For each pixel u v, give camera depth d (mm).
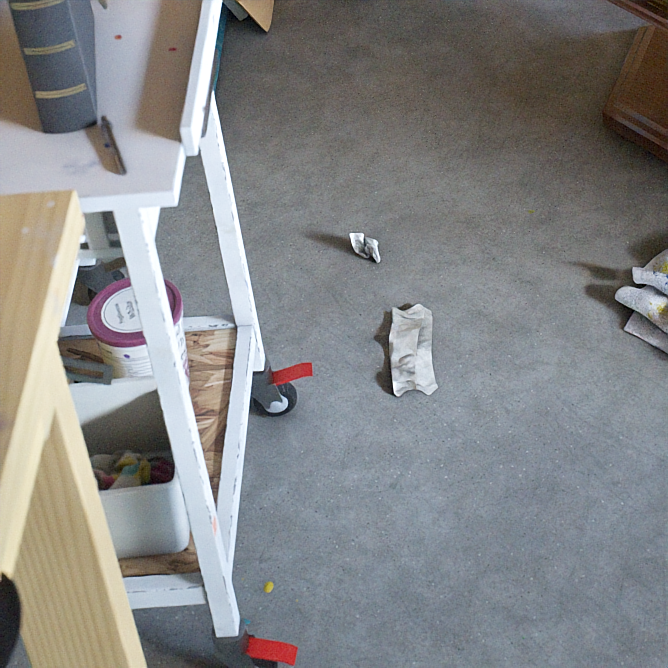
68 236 1293
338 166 2752
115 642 1530
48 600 1497
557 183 2667
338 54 3004
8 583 1139
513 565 2102
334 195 2695
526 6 3068
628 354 2363
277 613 2079
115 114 1601
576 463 2218
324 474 2243
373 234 2612
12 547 1216
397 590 2089
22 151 1569
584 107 2815
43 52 1531
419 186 2693
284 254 2595
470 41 2997
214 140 2046
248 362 2168
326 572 2120
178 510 1904
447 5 3095
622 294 2420
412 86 2907
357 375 2379
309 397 2355
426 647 2022
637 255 2519
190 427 1753
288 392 2303
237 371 2156
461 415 2302
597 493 2177
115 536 1920
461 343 2409
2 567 1191
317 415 2327
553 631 2023
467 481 2211
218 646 1950
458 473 2223
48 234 1284
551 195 2645
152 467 2023
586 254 2531
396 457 2255
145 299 1649
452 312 2460
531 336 2407
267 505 2212
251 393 2291
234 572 2134
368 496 2207
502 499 2183
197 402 2129
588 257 2526
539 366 2360
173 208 2708
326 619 2066
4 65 1684
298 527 2179
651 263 2491
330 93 2913
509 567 2100
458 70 2931
